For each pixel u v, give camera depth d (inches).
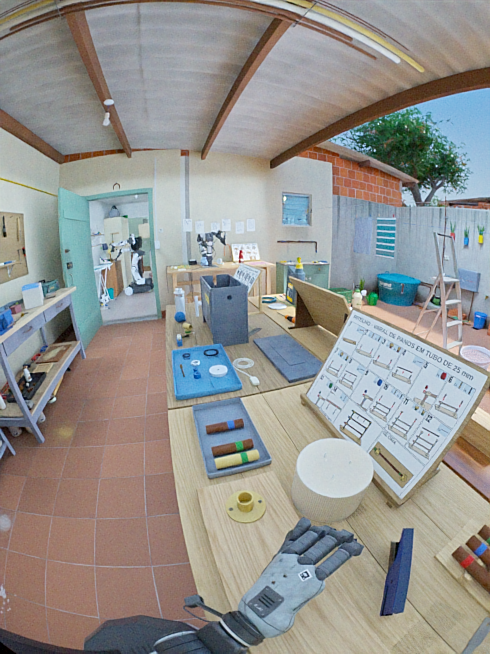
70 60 28.39
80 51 23.67
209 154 132.58
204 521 13.87
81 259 112.17
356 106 65.78
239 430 24.51
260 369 36.69
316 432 24.02
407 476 14.77
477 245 127.68
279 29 27.88
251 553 11.53
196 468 19.63
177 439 23.00
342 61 41.06
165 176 128.96
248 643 4.17
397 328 21.28
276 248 167.36
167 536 33.84
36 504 31.03
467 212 128.84
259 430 24.66
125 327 140.58
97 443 55.03
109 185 118.95
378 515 13.94
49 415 61.47
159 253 143.31
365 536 12.42
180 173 131.29
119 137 85.48
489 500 11.34
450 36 15.67
